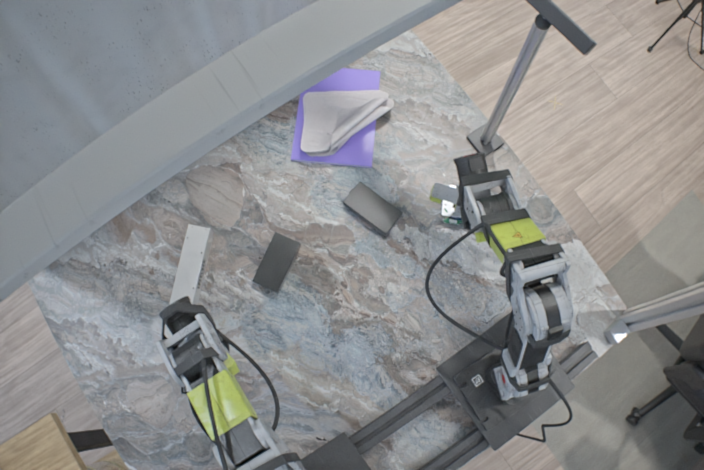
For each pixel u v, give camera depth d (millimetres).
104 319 1188
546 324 794
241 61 288
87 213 268
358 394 1149
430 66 1331
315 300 1198
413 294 1200
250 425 752
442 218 1239
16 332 1962
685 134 2151
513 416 1089
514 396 982
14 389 1906
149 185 281
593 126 2155
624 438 1853
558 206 2073
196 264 1181
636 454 1835
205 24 1074
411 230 1233
